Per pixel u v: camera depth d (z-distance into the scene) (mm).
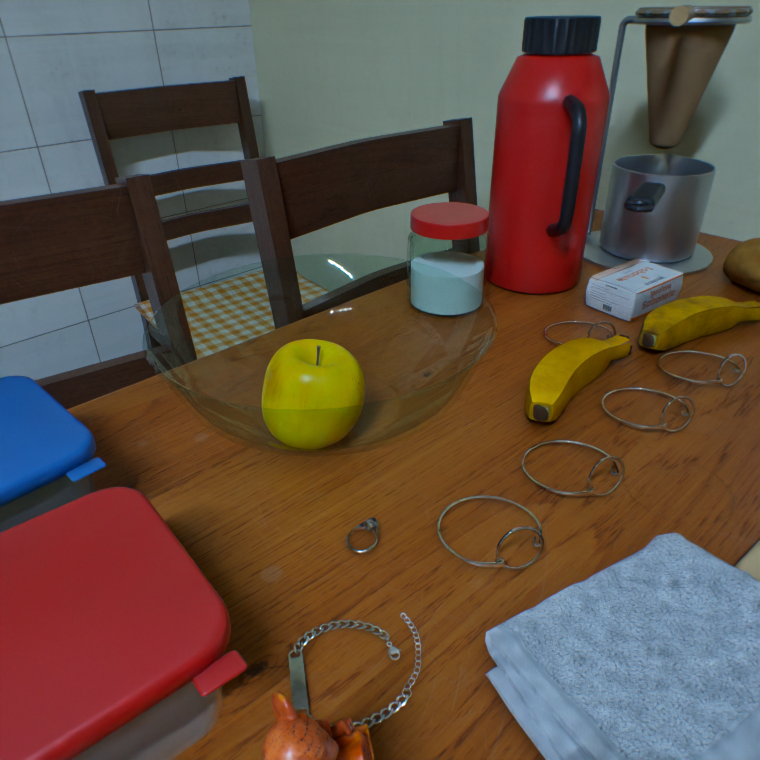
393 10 1152
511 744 276
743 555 366
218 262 1668
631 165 791
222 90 1408
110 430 486
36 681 232
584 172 627
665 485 420
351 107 1330
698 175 694
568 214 598
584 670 289
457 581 354
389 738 279
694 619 311
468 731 281
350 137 1367
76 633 249
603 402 502
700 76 664
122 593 266
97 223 603
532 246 662
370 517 399
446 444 463
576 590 328
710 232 880
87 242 605
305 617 335
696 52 646
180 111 1380
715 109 819
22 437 364
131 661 238
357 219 1454
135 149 1410
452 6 1056
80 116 1308
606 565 362
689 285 708
